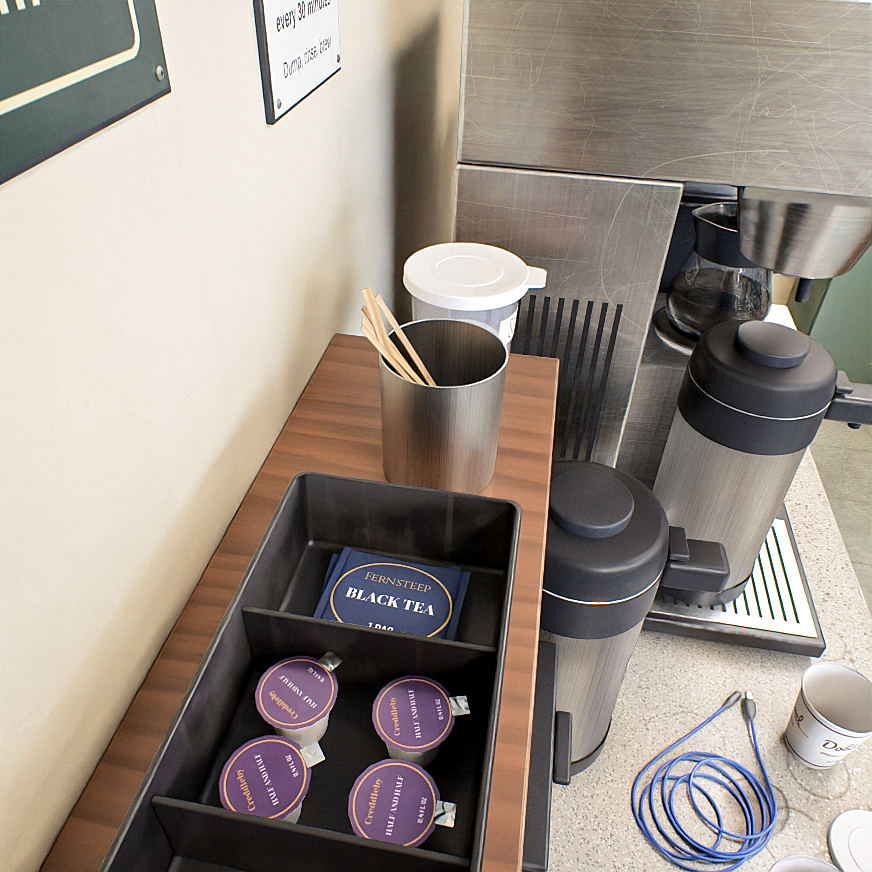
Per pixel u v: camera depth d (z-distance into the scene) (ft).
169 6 1.039
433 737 1.040
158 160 1.063
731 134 1.937
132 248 1.026
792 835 2.614
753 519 2.914
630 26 1.826
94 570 1.037
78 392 0.945
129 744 1.130
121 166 0.974
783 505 3.774
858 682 2.753
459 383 1.662
